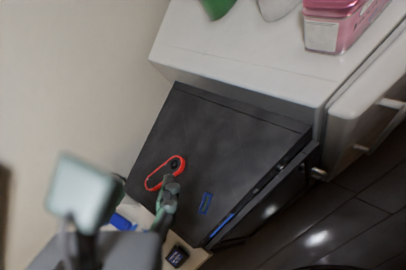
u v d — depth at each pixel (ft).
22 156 2.051
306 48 1.154
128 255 0.378
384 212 2.548
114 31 1.704
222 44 1.463
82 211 0.231
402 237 2.480
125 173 3.070
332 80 1.118
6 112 1.710
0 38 1.386
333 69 1.108
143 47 1.916
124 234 0.433
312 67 1.163
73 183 0.223
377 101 1.073
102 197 0.219
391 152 2.438
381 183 2.528
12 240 2.822
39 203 2.604
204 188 1.528
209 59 1.540
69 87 1.827
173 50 1.728
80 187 0.222
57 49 1.590
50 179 2.429
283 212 3.279
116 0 1.567
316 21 0.968
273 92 1.304
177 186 0.650
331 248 2.944
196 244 1.650
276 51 1.262
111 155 2.666
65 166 0.219
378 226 2.600
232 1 1.347
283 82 1.262
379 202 2.563
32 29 1.437
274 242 3.431
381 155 2.494
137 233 0.423
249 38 1.347
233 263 3.971
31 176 2.266
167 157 1.712
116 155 2.713
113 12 1.609
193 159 1.553
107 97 2.078
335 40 1.009
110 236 0.442
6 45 1.426
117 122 2.354
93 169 0.212
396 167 2.429
